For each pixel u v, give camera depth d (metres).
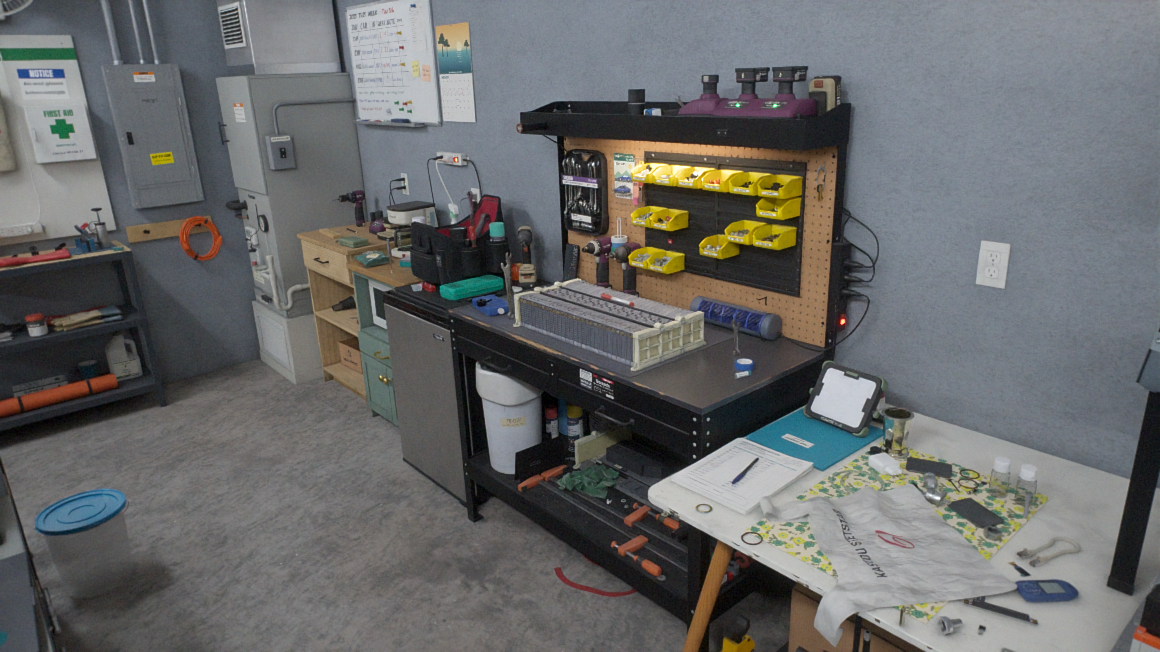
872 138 2.064
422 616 2.523
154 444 3.806
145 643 2.446
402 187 4.112
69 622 2.556
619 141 2.732
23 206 3.931
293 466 3.538
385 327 3.795
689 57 2.471
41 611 1.271
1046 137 1.748
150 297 4.431
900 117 1.993
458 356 2.815
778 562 1.517
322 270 4.093
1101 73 1.640
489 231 3.207
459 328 2.763
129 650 2.418
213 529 3.060
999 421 1.982
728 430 2.010
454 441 3.047
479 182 3.558
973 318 1.971
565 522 2.536
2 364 4.031
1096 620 1.331
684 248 2.599
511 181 3.380
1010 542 1.553
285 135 4.105
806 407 2.113
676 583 2.222
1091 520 1.616
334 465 3.533
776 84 2.250
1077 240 1.748
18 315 4.031
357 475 3.436
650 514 2.548
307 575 2.753
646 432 2.096
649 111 2.346
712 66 2.410
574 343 2.373
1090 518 1.623
